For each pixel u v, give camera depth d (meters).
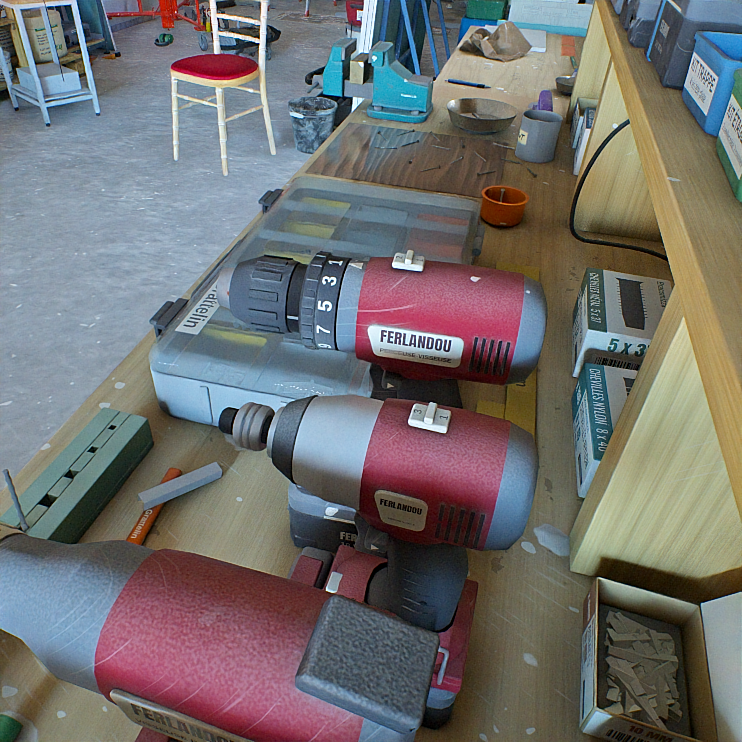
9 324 2.137
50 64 3.835
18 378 1.921
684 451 0.383
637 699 0.394
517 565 0.483
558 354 0.702
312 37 5.987
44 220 2.752
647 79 0.565
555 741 0.385
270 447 0.303
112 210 2.862
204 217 2.850
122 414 0.545
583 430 0.561
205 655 0.198
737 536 0.415
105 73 4.653
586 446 0.540
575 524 0.491
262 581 0.220
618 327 0.633
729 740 0.352
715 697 0.375
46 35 4.213
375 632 0.199
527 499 0.268
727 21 0.501
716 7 0.497
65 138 3.554
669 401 0.364
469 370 0.354
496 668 0.419
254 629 0.202
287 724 0.189
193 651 0.199
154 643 0.201
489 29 2.445
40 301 2.255
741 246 0.307
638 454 0.394
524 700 0.404
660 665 0.413
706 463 0.385
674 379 0.354
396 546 0.318
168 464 0.547
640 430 0.382
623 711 0.390
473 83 1.806
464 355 0.348
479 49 2.209
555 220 0.980
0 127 3.644
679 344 0.340
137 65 4.875
